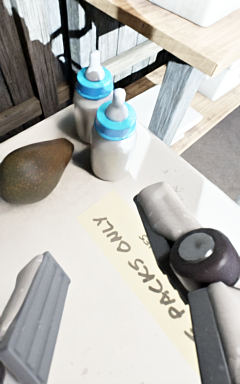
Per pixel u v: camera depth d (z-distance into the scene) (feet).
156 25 1.653
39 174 0.813
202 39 1.566
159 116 2.260
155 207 0.216
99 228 0.907
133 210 0.953
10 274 0.812
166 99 2.067
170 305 0.772
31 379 0.181
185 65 1.732
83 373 0.675
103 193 0.992
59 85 3.565
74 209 0.949
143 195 0.249
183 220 0.181
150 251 0.864
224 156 4.414
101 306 0.767
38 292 0.233
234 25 1.681
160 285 0.803
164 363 0.691
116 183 1.020
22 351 0.182
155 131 2.433
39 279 0.248
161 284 0.805
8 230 0.896
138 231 0.904
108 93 0.909
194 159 4.359
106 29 3.501
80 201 0.969
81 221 0.921
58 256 0.848
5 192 0.793
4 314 0.215
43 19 2.548
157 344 0.716
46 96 3.338
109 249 0.865
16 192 0.791
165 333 0.730
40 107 3.475
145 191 0.254
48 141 0.952
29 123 3.740
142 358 0.697
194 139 3.716
